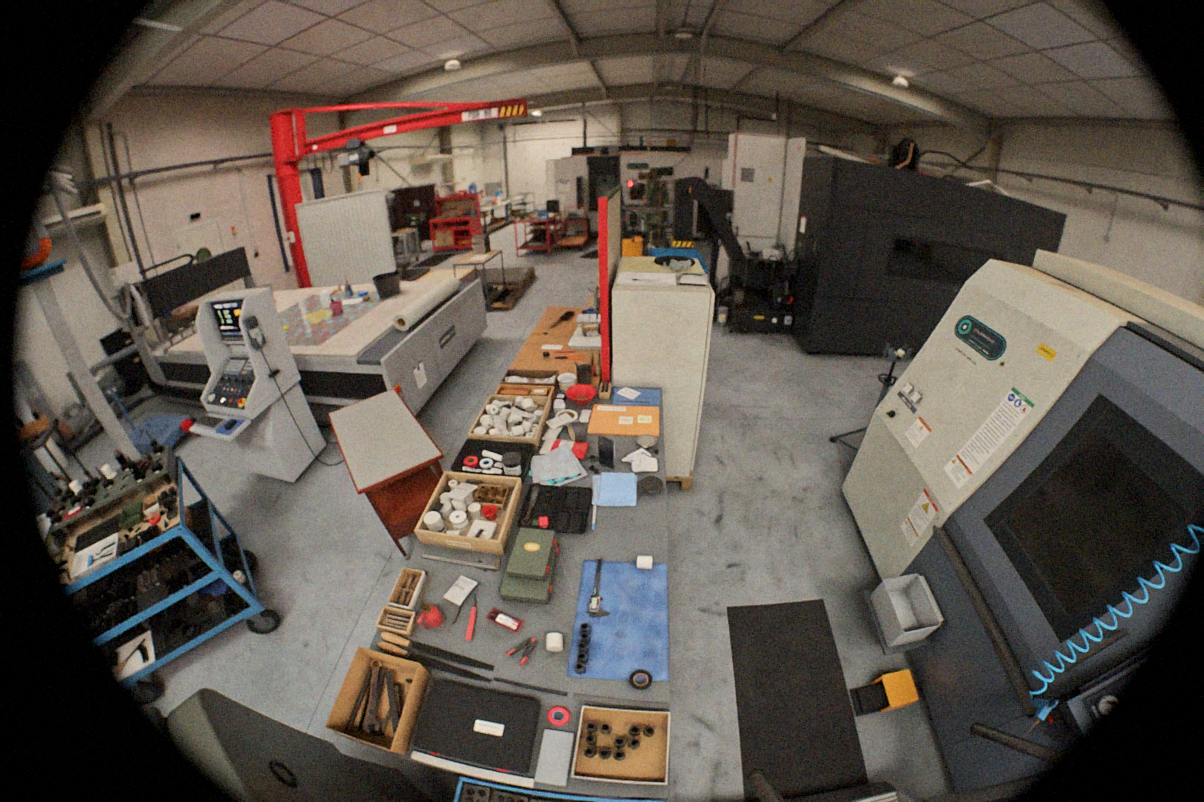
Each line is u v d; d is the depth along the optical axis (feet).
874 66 19.535
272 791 0.991
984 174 22.968
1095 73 8.258
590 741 2.236
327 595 5.631
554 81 33.210
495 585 3.749
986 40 10.624
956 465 4.677
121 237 9.380
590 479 5.288
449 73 22.485
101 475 3.050
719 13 16.921
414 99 29.579
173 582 3.302
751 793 3.129
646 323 6.792
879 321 13.642
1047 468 3.308
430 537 4.067
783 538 7.354
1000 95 15.859
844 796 2.853
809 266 14.006
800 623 5.561
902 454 5.863
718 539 7.453
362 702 2.327
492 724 2.309
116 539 2.690
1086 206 14.941
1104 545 3.028
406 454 6.292
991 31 9.721
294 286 22.328
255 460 7.811
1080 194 15.212
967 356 5.142
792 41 18.875
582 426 5.888
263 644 4.368
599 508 4.824
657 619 3.442
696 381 7.296
